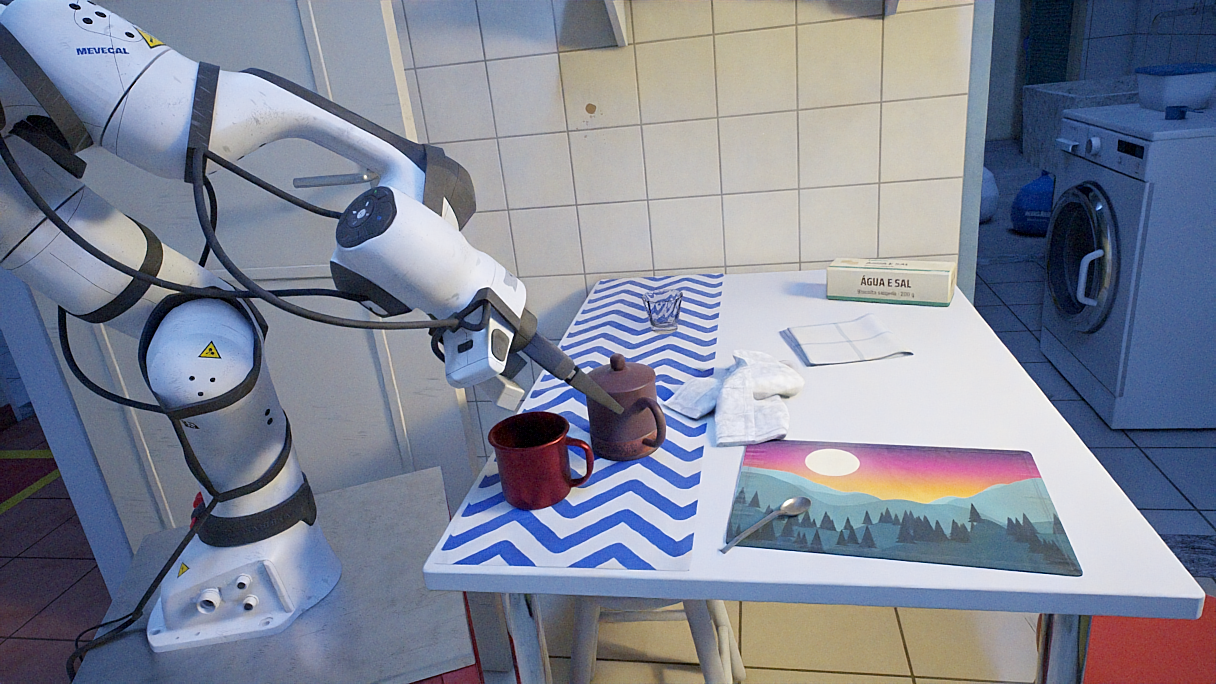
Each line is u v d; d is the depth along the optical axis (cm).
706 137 149.6
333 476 150.1
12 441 301.3
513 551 76.4
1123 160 207.1
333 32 117.5
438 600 92.2
